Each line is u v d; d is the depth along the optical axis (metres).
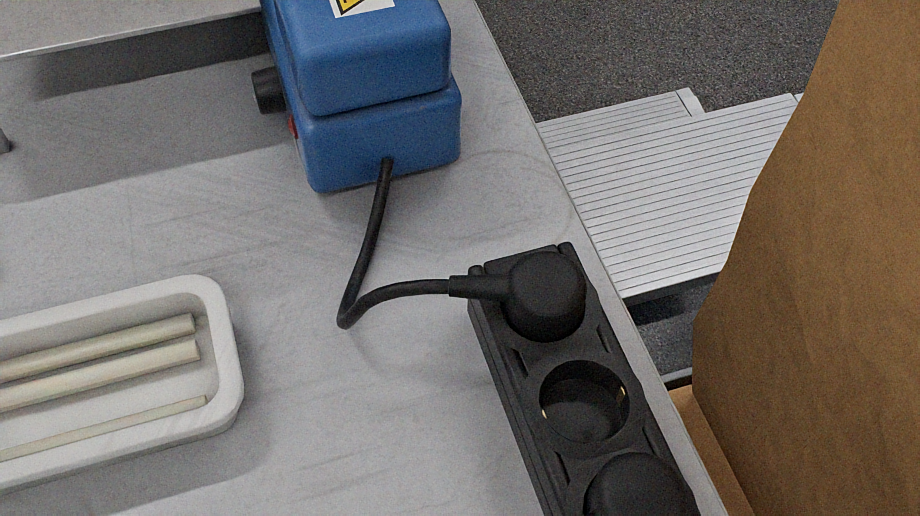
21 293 0.470
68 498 0.409
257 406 0.436
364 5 0.435
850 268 0.518
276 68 0.525
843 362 0.547
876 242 0.493
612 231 0.999
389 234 0.495
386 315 0.466
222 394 0.406
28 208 0.502
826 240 0.534
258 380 0.444
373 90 0.444
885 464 0.535
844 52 0.476
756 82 1.750
